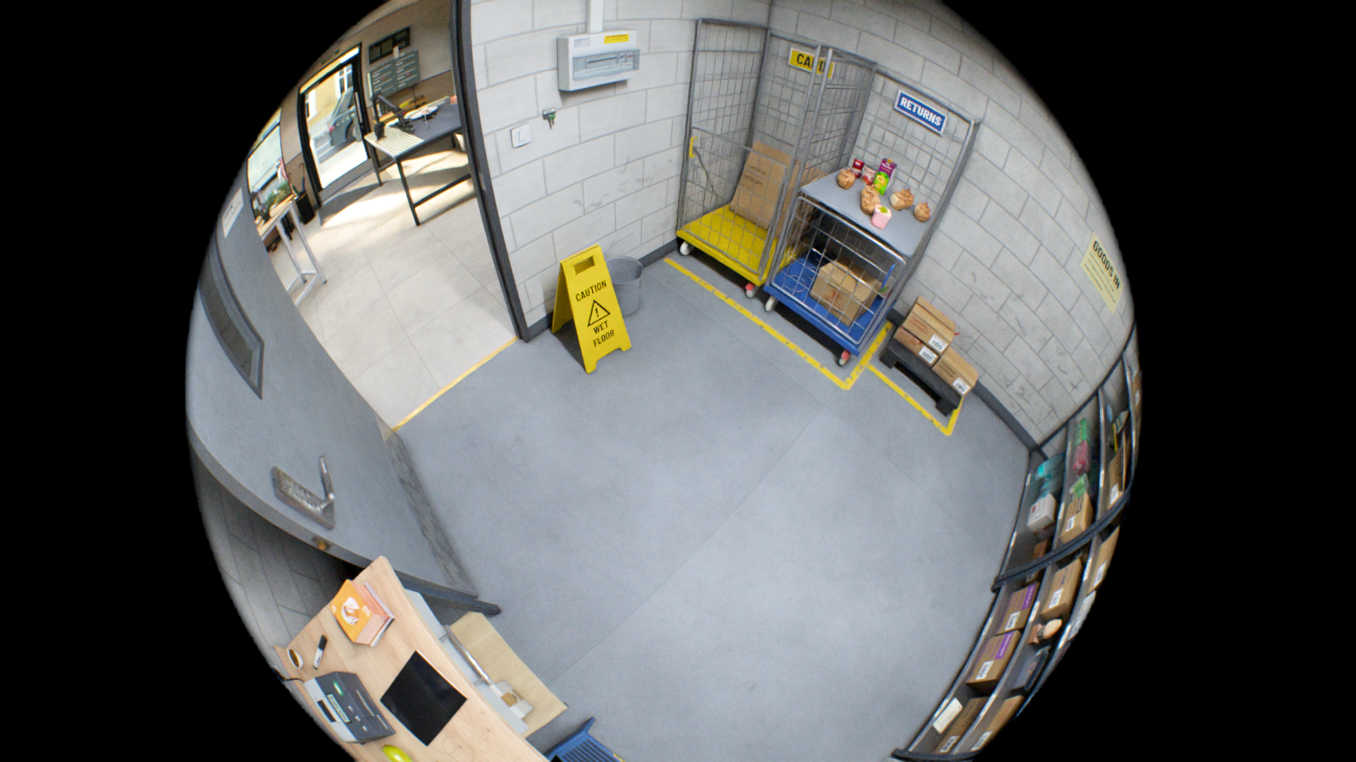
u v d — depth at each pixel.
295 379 0.770
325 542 0.580
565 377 2.046
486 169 1.280
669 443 1.879
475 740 0.485
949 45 0.887
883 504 1.744
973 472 1.845
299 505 0.511
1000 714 0.573
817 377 2.142
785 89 1.900
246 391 0.456
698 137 2.027
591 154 1.613
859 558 1.596
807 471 1.832
